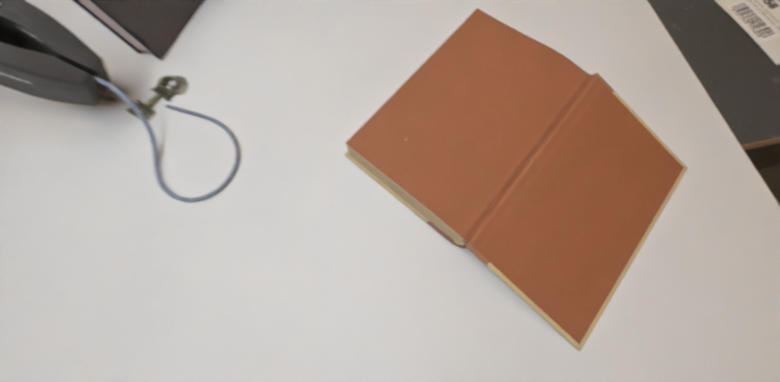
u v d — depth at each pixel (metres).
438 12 0.360
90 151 0.311
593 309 0.248
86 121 0.323
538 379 0.238
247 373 0.244
